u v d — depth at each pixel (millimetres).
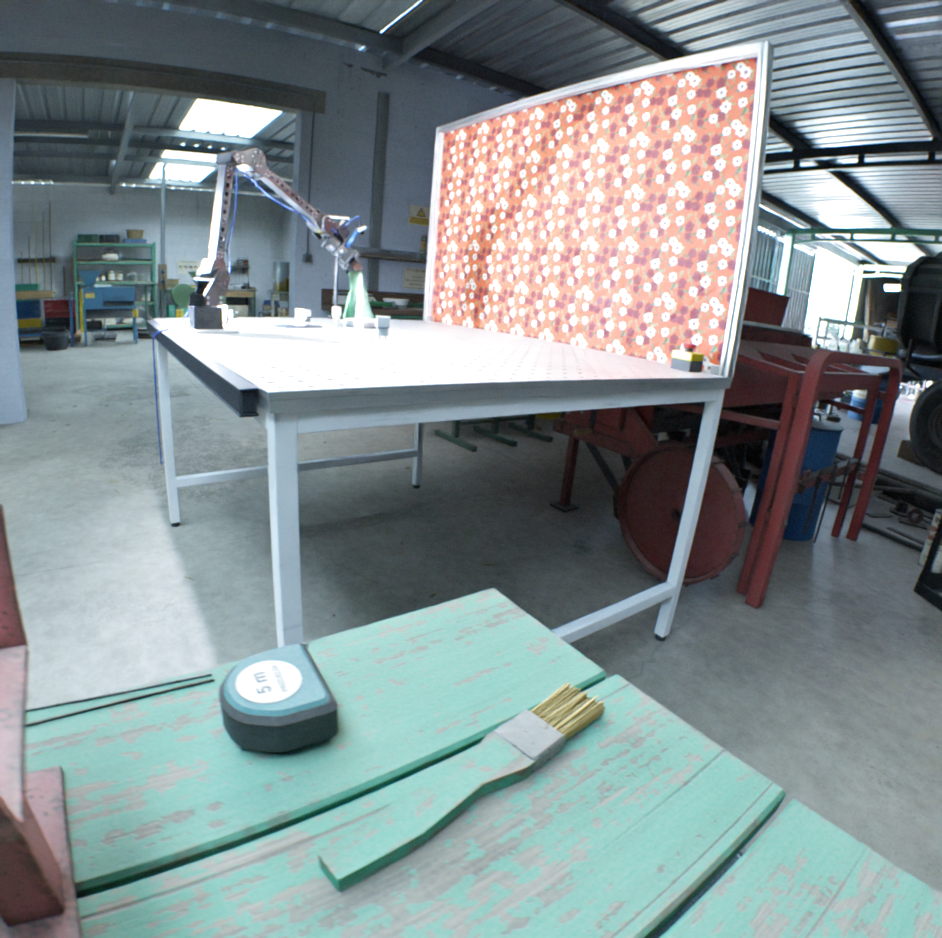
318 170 4374
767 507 1985
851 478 2650
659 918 235
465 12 3388
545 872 260
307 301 4692
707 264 1521
